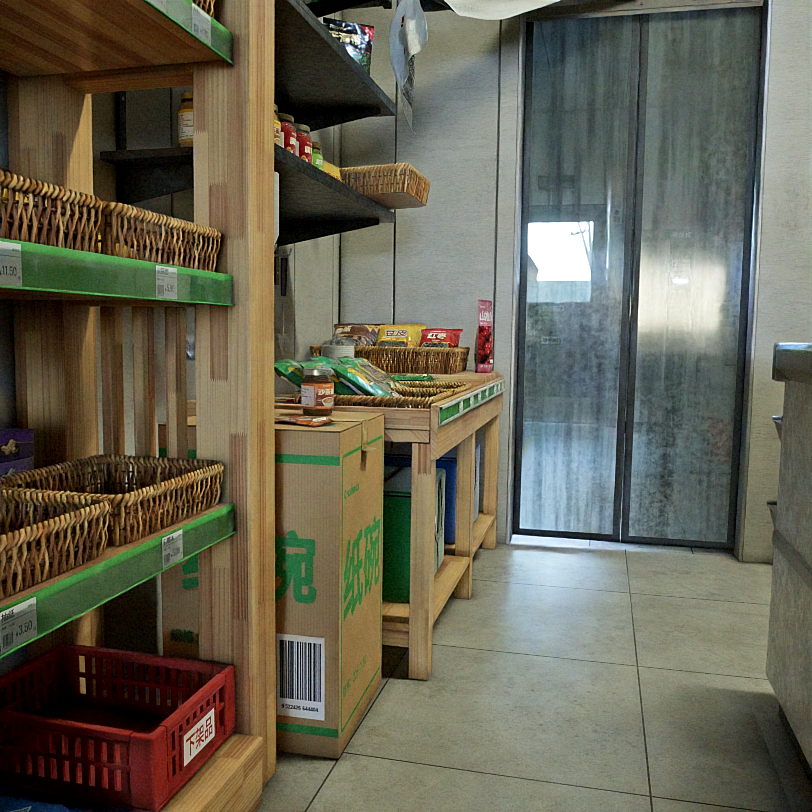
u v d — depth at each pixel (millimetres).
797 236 2832
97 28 1161
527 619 2353
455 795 1445
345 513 1552
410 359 2807
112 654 1437
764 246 2862
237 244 1321
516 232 3069
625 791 1462
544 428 7181
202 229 1237
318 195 2088
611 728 1700
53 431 1448
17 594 881
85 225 968
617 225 7165
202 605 1403
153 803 1143
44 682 1420
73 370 1454
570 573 2815
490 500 3102
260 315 1368
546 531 3414
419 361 2796
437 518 2300
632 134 7058
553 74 6191
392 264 3205
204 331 1351
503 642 2174
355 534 1631
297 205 2258
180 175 1726
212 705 1311
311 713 1565
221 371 1350
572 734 1673
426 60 3093
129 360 1833
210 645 1407
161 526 1174
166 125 1945
